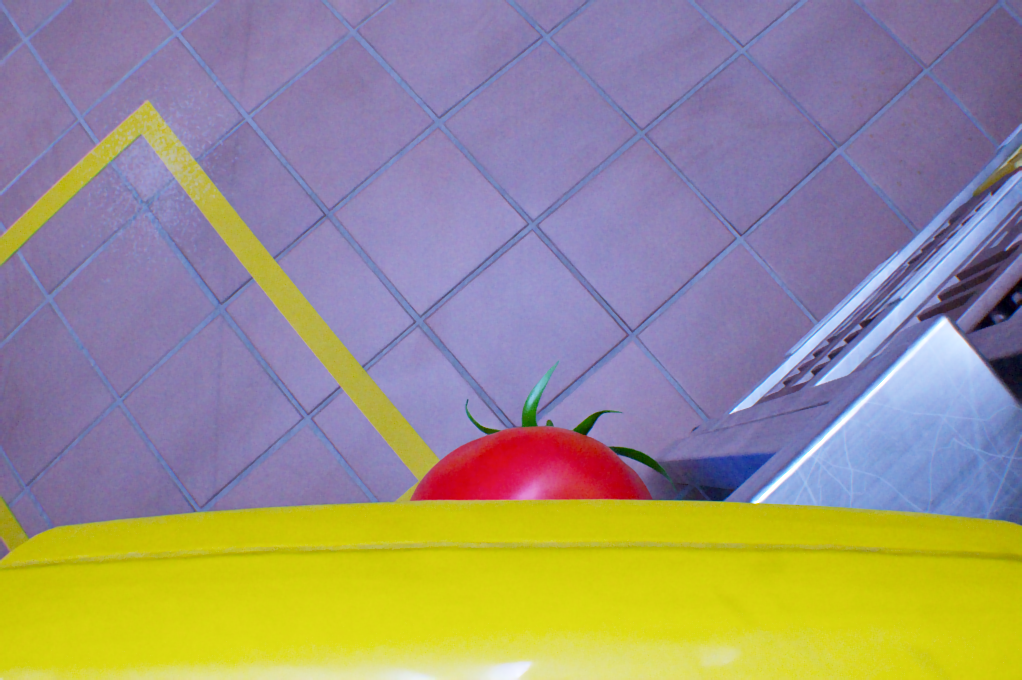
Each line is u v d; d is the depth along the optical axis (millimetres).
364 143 1257
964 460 300
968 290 567
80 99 1298
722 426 920
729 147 1228
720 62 1248
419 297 1220
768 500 302
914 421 303
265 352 1221
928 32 1239
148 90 1291
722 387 1182
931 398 303
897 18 1245
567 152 1240
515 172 1239
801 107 1233
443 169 1245
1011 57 1229
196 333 1232
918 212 1201
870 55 1239
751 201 1215
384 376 1207
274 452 1202
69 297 1250
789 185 1216
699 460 761
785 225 1209
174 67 1294
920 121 1220
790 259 1201
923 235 1056
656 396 1186
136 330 1237
